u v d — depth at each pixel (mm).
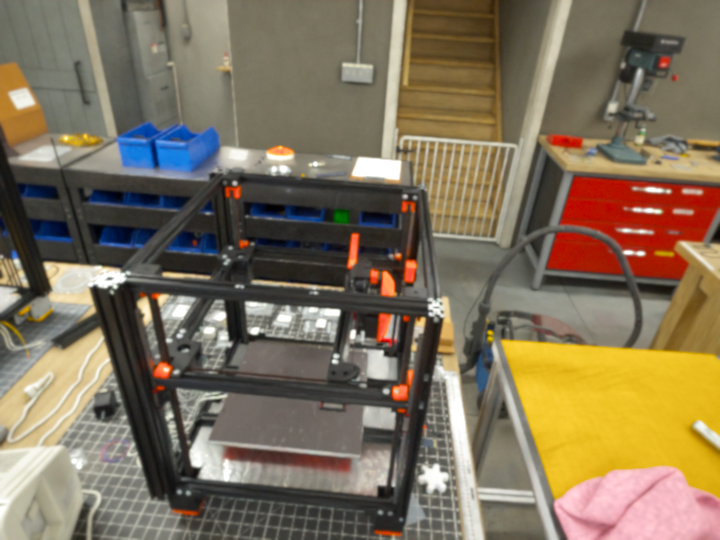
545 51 2990
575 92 3084
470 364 2285
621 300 3137
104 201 2212
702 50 2909
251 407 1000
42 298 1408
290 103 3248
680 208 2801
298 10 2951
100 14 3678
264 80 3182
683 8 2803
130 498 960
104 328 661
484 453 1468
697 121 3123
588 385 1165
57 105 3317
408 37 3455
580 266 3048
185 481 891
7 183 1216
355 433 957
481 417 1423
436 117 4120
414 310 639
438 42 4506
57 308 1486
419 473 1049
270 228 2068
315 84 3172
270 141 3396
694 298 1883
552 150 2938
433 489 1017
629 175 2740
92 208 2079
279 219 2043
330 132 3332
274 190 1972
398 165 2279
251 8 2964
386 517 874
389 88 3139
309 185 1022
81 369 1259
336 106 3237
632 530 789
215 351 1356
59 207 2088
